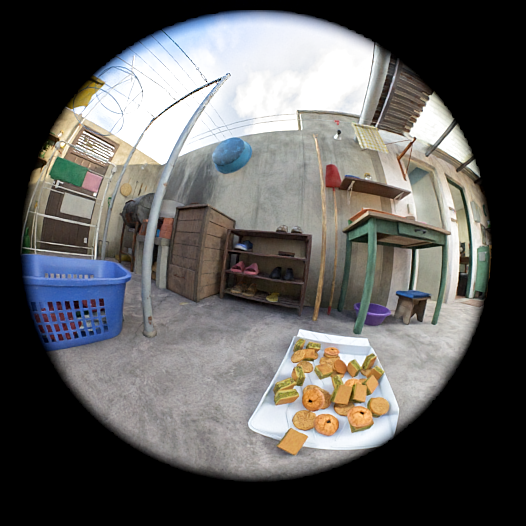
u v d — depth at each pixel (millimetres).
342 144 1131
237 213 1439
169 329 487
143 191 1976
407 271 802
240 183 1474
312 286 1129
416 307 531
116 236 1574
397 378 149
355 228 859
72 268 233
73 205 348
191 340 461
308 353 409
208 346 451
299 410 173
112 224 1471
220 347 462
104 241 762
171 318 589
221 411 165
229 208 1478
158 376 215
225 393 233
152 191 2159
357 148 1067
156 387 172
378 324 596
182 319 615
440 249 700
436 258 770
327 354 398
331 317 848
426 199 928
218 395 220
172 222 1068
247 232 1140
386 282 887
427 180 813
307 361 389
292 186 1281
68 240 691
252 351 467
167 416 99
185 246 997
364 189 977
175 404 145
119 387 99
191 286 918
